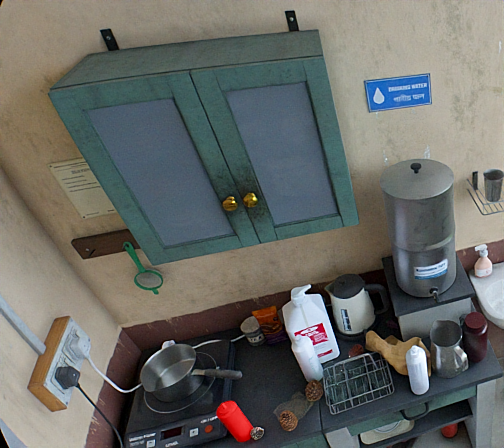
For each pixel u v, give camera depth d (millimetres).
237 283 1489
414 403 1387
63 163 1069
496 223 1738
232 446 1257
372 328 1579
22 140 1001
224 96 891
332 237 1505
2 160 1007
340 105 1230
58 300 1153
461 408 1762
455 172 1512
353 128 1285
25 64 911
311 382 1368
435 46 1218
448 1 1155
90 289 1311
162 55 924
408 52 1203
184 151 934
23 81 929
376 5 1102
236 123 933
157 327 1488
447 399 1512
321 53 927
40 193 1092
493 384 1551
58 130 1022
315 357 1373
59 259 1194
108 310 1379
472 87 1334
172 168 947
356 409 1353
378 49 1171
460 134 1424
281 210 1104
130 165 913
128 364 1430
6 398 857
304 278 1576
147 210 985
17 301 989
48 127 1009
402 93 1268
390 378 1436
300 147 1018
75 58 947
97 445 1167
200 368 1343
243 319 1598
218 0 982
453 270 1478
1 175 1008
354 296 1460
